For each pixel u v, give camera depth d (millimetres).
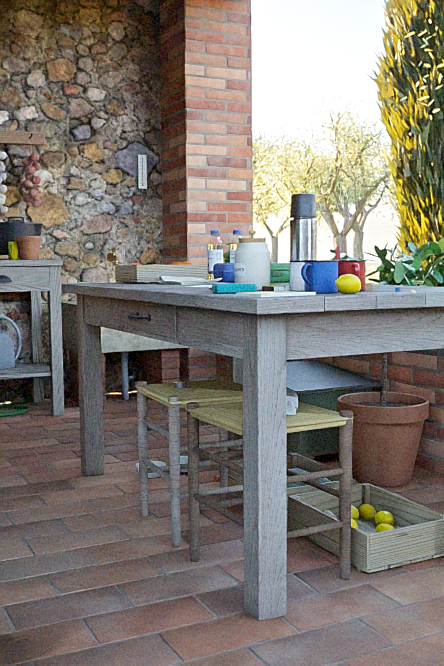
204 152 4661
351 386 3197
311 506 2281
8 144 4552
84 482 2945
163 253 5011
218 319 1920
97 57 4753
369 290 2043
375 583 1990
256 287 1914
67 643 1688
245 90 4752
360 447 2847
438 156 9853
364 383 3247
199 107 4625
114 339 4443
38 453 3412
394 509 2387
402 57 10148
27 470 3122
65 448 3494
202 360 4757
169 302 2073
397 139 10044
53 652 1649
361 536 2054
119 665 1593
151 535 2372
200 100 4624
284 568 1804
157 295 2149
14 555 2205
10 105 4542
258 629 1747
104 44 4773
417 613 1817
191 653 1641
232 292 1902
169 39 4770
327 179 18438
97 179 4805
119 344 4459
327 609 1845
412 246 2934
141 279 2893
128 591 1958
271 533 1781
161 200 5007
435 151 9957
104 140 4808
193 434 2111
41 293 4708
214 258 3239
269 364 1745
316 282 1854
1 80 4509
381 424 2781
